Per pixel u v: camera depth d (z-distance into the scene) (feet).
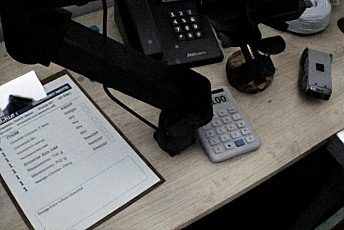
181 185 2.096
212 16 1.534
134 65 1.794
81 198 1.974
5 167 2.039
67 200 1.958
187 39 2.700
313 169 4.771
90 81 2.523
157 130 2.051
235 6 1.495
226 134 2.286
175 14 2.764
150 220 1.948
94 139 2.220
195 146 2.270
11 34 1.518
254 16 1.489
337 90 2.690
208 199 2.055
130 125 2.325
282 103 2.553
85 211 1.930
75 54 1.678
